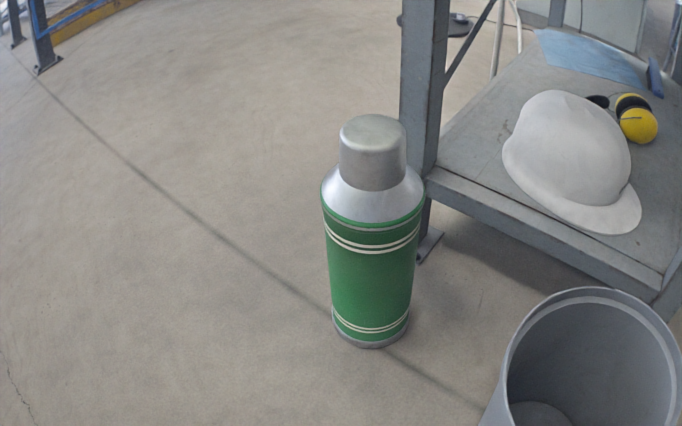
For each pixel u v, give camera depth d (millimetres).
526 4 1706
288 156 1069
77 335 703
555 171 632
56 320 722
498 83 953
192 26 1825
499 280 793
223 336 722
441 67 612
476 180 711
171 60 1549
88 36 2008
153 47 1684
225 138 1135
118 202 971
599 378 504
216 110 1242
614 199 625
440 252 847
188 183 1010
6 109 1484
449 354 691
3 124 1374
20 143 1229
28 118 1364
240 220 919
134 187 1008
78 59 1745
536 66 1032
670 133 839
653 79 919
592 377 514
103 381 639
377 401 637
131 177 1037
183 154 1094
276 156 1070
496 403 412
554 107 638
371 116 512
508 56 1491
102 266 829
